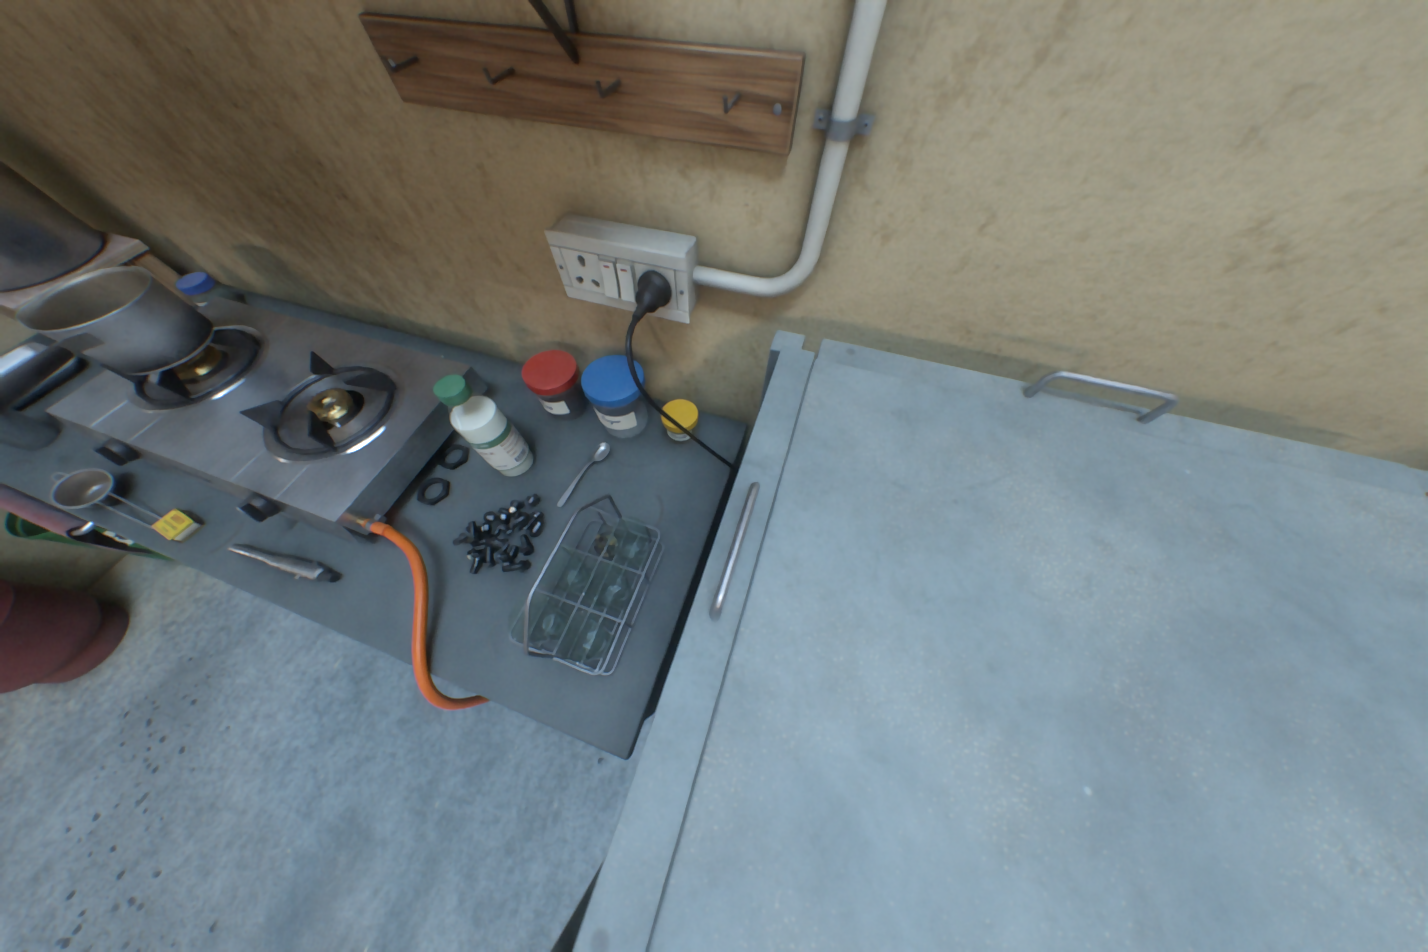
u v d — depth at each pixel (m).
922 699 0.238
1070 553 0.283
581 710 0.473
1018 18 0.240
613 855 0.207
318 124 0.466
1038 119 0.273
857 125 0.301
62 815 1.050
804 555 0.284
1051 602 0.266
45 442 0.678
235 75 0.448
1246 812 0.210
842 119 0.289
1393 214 0.257
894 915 0.192
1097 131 0.269
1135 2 0.223
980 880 0.198
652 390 0.703
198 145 0.560
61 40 0.486
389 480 0.566
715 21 0.284
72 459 0.665
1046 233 0.325
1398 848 0.202
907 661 0.249
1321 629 0.255
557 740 1.121
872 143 0.313
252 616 1.303
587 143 0.384
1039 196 0.307
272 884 0.977
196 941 0.930
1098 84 0.252
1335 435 0.385
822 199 0.338
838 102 0.284
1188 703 0.235
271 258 0.749
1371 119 0.230
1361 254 0.277
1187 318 0.343
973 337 0.422
